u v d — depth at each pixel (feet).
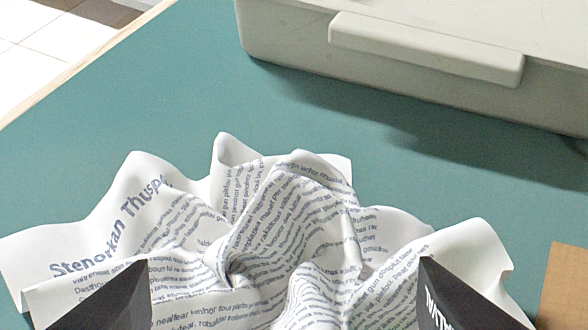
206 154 1.053
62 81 1.142
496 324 0.323
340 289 0.864
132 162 0.897
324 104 1.205
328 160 0.992
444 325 0.336
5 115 1.045
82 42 5.893
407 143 1.158
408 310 0.818
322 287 0.844
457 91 1.218
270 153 1.081
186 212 0.885
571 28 1.538
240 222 0.816
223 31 1.335
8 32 5.808
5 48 5.617
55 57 5.651
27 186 0.925
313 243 0.885
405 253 0.832
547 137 1.232
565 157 1.194
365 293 0.792
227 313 0.761
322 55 1.229
